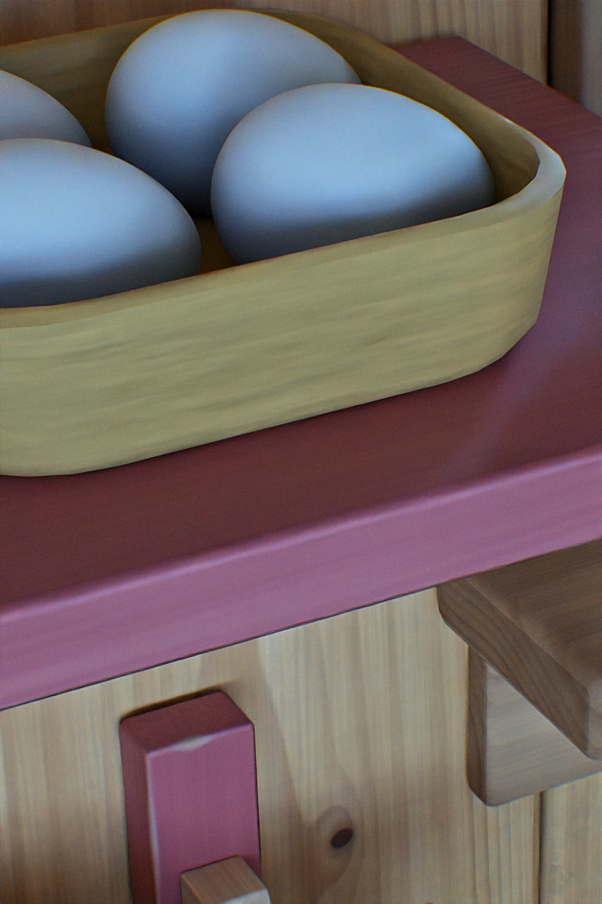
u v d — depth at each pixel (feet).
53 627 1.403
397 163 1.584
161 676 2.323
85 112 1.862
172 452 1.537
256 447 1.539
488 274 1.556
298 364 1.525
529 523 1.521
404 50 2.139
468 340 1.574
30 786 2.316
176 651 1.446
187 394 1.499
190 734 2.282
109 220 1.538
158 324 1.465
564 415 1.562
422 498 1.487
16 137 1.678
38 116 1.696
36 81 1.839
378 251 1.508
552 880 2.651
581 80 2.203
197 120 1.708
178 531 1.455
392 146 1.586
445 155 1.610
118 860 2.386
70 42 1.843
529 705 2.468
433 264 1.531
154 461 1.528
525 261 1.574
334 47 1.847
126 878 2.399
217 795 2.310
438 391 1.595
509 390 1.593
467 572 1.516
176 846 2.313
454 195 1.611
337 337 1.527
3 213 1.517
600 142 1.947
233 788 2.315
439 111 1.728
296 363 1.524
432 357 1.568
